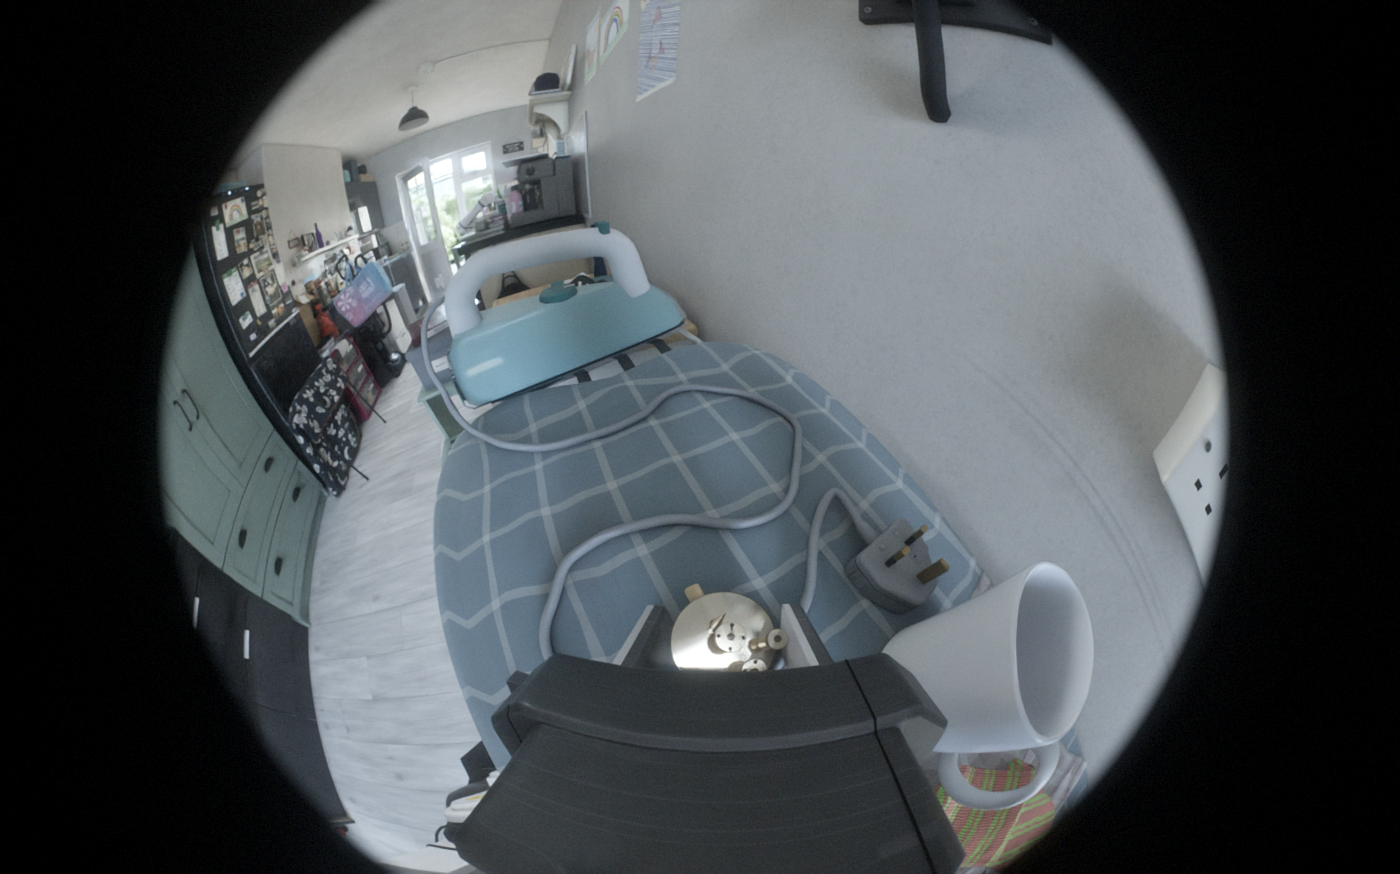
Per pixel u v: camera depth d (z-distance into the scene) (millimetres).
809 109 173
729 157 300
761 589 152
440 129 1565
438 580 136
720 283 446
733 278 412
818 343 319
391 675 480
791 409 258
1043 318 100
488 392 250
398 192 1809
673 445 225
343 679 343
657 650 97
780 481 205
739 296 417
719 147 304
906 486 201
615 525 178
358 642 501
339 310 1071
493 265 209
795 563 163
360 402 1370
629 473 206
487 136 2037
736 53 175
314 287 841
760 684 53
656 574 157
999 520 167
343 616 540
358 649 480
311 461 710
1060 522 108
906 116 108
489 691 96
